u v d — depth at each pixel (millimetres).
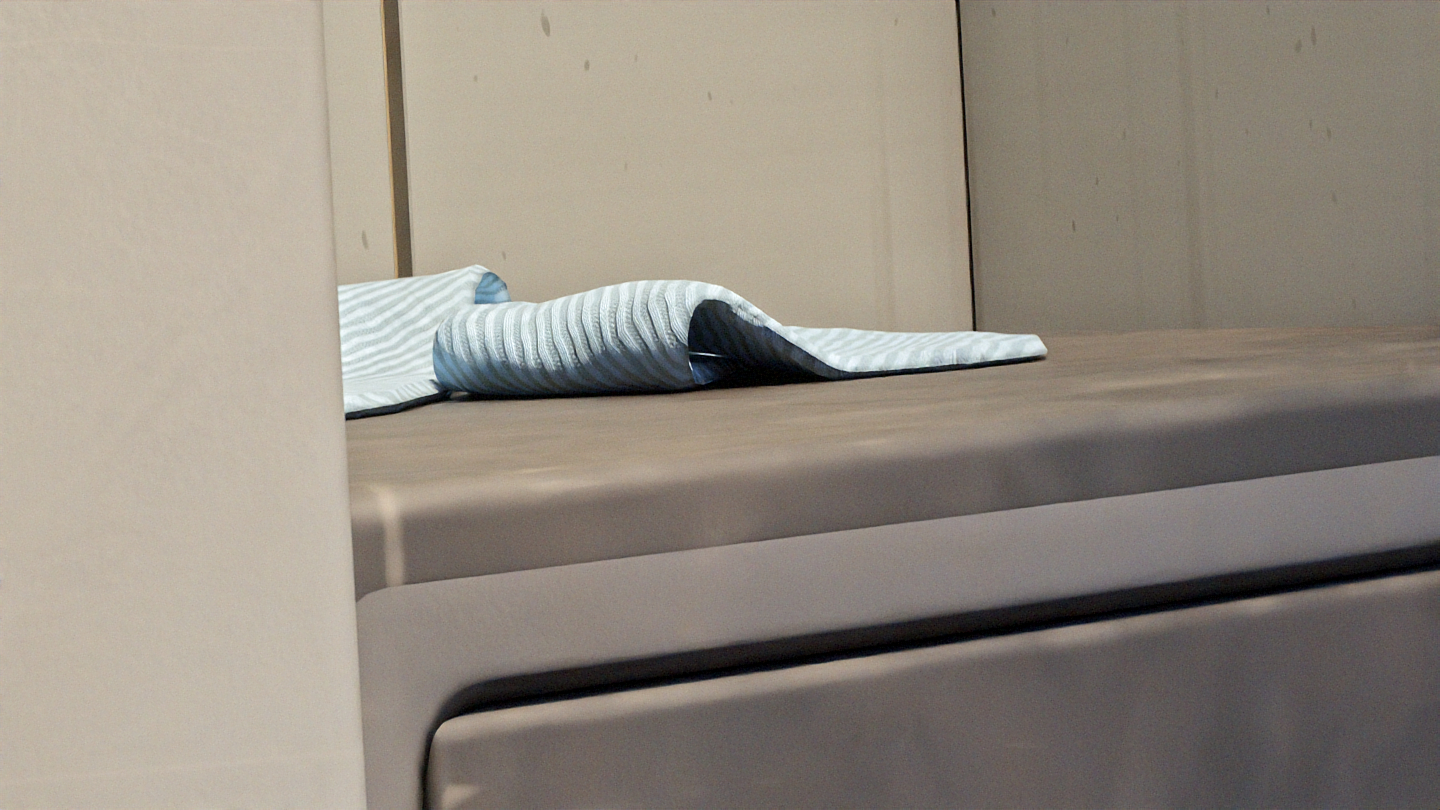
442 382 872
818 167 1129
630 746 597
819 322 1130
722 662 607
